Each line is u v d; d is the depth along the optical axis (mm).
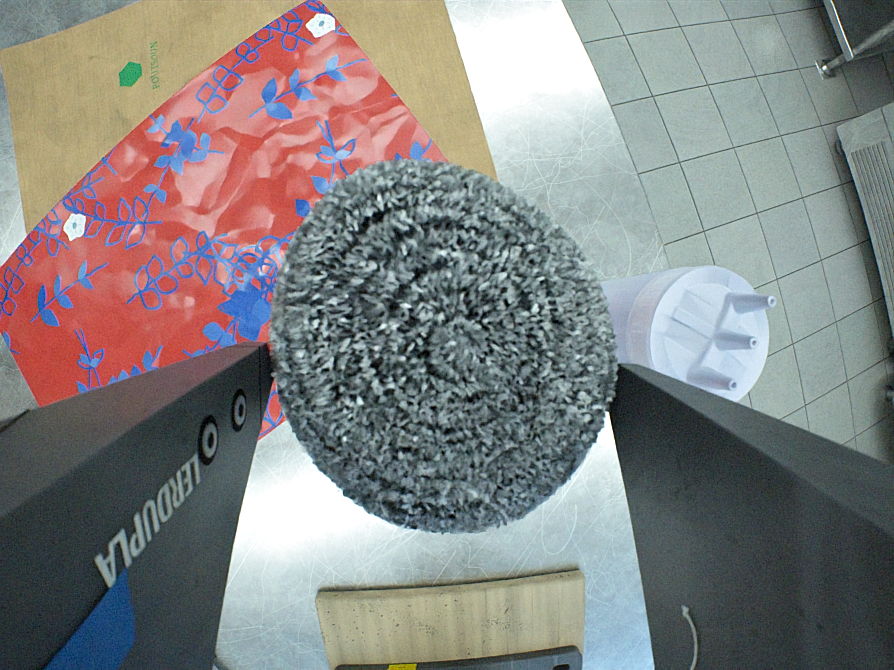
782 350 1295
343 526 339
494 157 334
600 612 353
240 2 317
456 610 332
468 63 330
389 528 340
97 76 310
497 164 335
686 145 1254
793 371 1300
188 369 79
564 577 339
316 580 339
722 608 61
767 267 1282
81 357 317
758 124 1265
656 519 86
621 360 213
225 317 324
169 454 61
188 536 66
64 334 315
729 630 58
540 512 346
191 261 320
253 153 319
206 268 321
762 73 1260
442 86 329
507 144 334
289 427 334
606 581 352
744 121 1262
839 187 1289
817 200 1285
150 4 312
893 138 1001
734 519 62
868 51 1151
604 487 348
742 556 59
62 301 314
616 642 355
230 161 318
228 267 322
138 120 313
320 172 322
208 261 320
